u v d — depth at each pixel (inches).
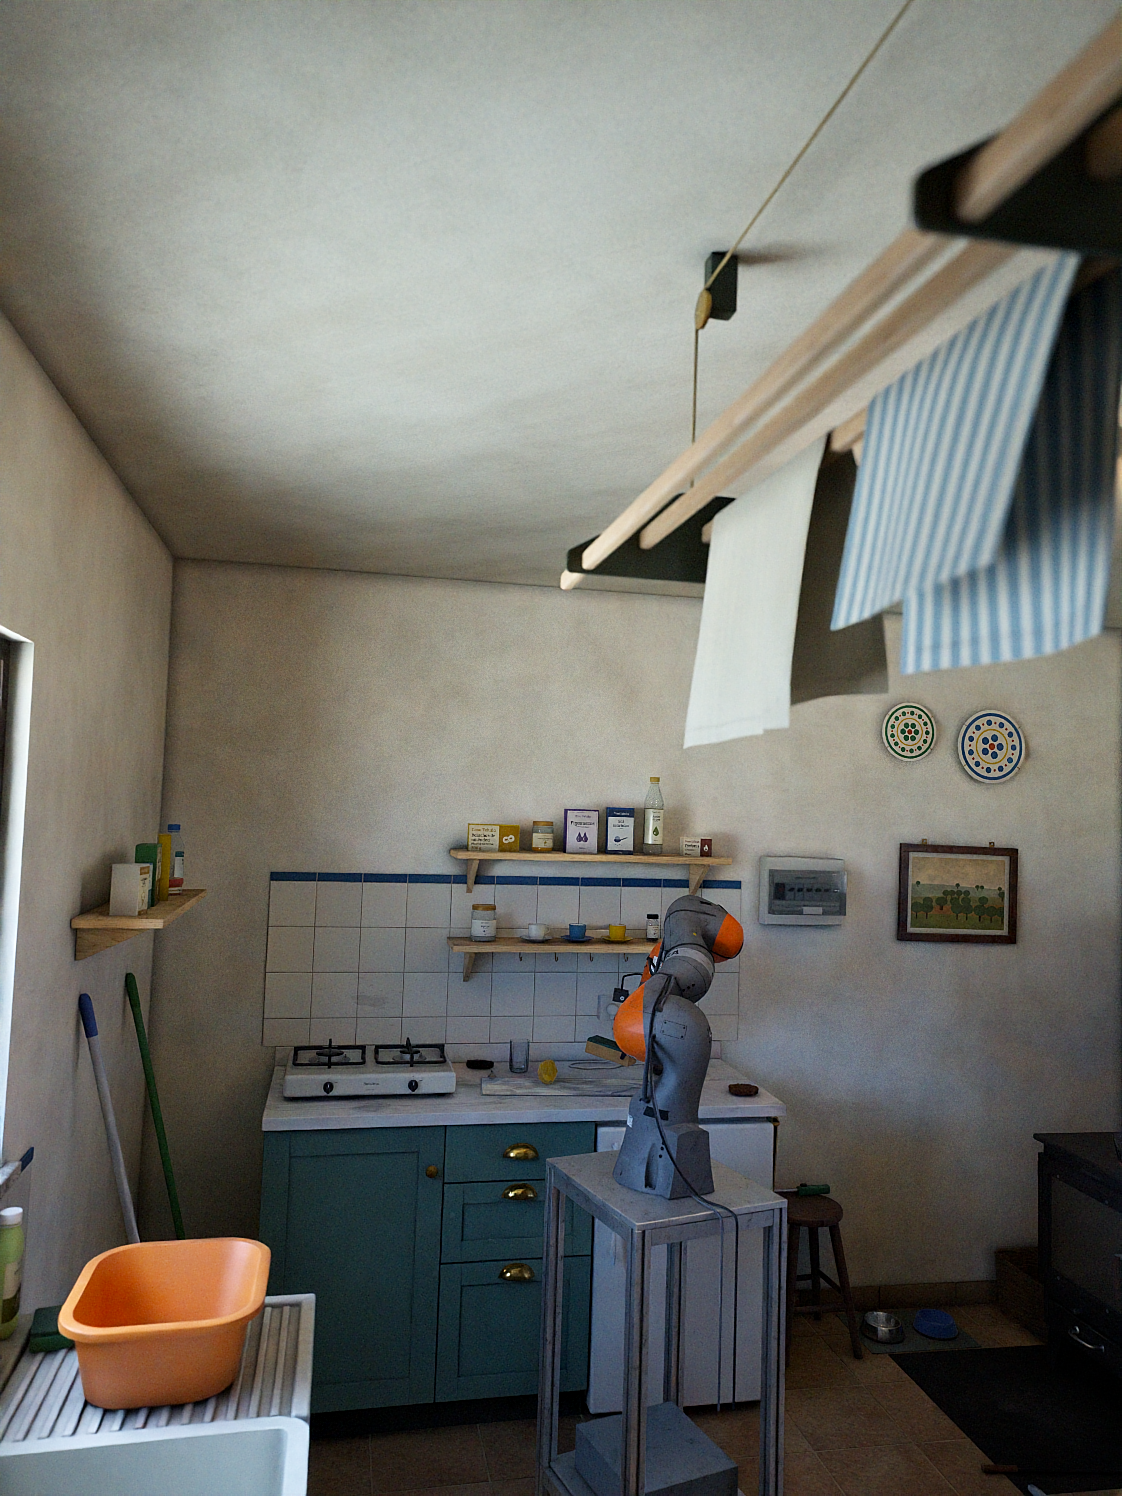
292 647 141.87
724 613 52.44
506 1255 121.82
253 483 104.74
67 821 90.56
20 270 63.75
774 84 45.18
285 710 141.36
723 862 143.83
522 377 76.37
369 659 143.87
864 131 48.06
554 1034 146.87
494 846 140.30
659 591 149.82
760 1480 99.49
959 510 30.83
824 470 46.43
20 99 48.16
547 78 45.24
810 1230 148.91
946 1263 157.55
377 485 103.83
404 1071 126.18
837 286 61.92
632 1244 93.39
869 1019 156.64
